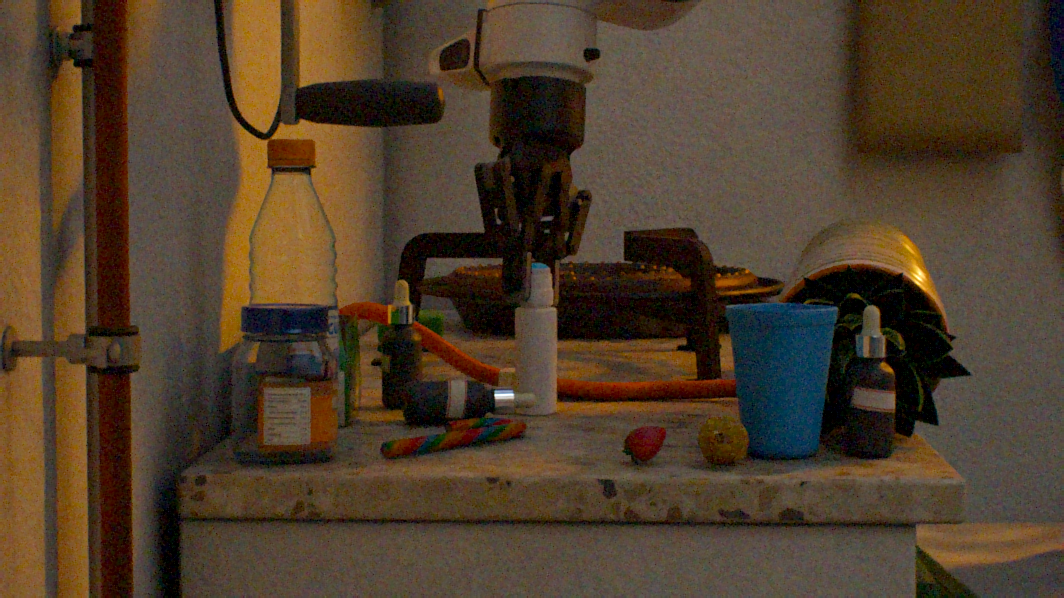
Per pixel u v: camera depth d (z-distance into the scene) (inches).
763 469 56.60
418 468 56.77
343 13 94.30
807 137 109.72
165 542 57.66
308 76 83.79
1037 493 110.43
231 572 56.45
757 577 55.84
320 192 87.25
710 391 71.22
